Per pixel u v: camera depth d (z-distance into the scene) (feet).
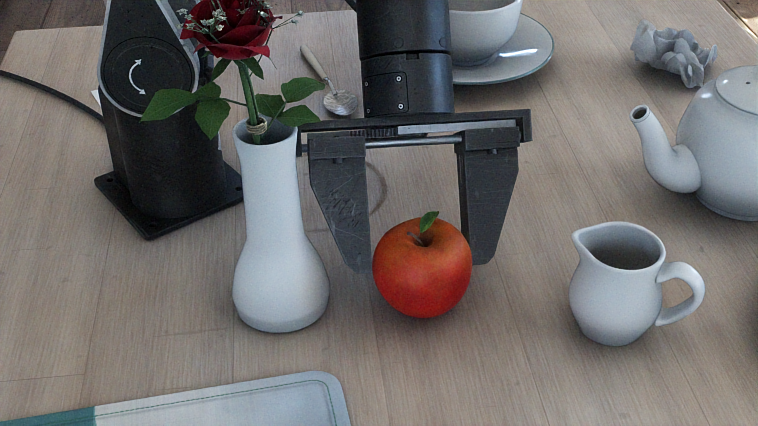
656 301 1.798
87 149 2.464
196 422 1.715
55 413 1.738
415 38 1.853
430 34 1.864
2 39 8.455
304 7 8.880
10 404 1.770
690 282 1.750
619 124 2.517
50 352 1.876
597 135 2.476
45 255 2.119
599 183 2.304
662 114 2.554
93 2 9.050
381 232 2.165
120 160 2.248
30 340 1.904
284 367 1.833
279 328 1.887
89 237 2.168
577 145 2.440
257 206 1.767
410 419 1.724
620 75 2.729
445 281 1.827
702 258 2.072
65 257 2.112
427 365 1.831
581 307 1.820
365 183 1.901
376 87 1.881
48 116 2.600
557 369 1.817
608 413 1.728
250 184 1.745
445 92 1.890
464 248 1.862
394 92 1.860
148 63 1.911
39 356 1.868
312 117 1.706
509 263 2.070
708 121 2.073
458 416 1.728
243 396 1.763
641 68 2.760
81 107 2.611
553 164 2.372
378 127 1.960
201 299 1.993
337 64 2.811
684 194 2.262
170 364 1.845
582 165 2.367
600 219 2.190
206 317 1.949
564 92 2.657
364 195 1.902
